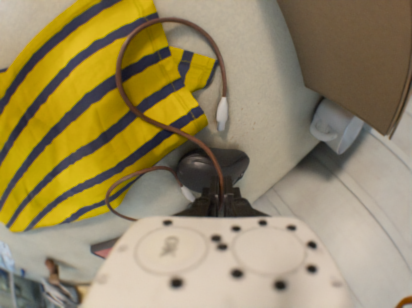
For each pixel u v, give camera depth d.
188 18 0.100
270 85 0.177
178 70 0.124
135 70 0.101
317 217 0.286
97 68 0.082
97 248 0.215
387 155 0.234
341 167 0.299
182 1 0.089
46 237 0.160
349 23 0.068
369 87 0.097
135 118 0.118
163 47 0.105
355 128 0.242
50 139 0.101
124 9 0.075
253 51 0.141
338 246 0.232
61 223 0.147
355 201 0.251
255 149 0.240
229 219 0.082
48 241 0.167
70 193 0.138
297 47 0.149
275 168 0.307
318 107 0.243
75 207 0.151
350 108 0.144
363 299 0.134
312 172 0.336
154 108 0.126
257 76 0.162
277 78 0.174
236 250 0.057
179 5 0.090
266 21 0.123
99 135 0.105
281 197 0.352
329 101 0.214
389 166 0.224
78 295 0.303
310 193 0.318
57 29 0.057
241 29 0.122
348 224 0.240
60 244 0.184
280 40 0.142
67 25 0.060
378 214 0.204
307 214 0.302
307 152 0.335
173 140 0.144
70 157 0.116
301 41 0.135
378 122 0.111
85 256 0.236
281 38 0.141
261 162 0.270
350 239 0.223
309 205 0.308
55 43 0.063
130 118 0.115
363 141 0.285
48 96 0.080
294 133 0.262
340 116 0.195
